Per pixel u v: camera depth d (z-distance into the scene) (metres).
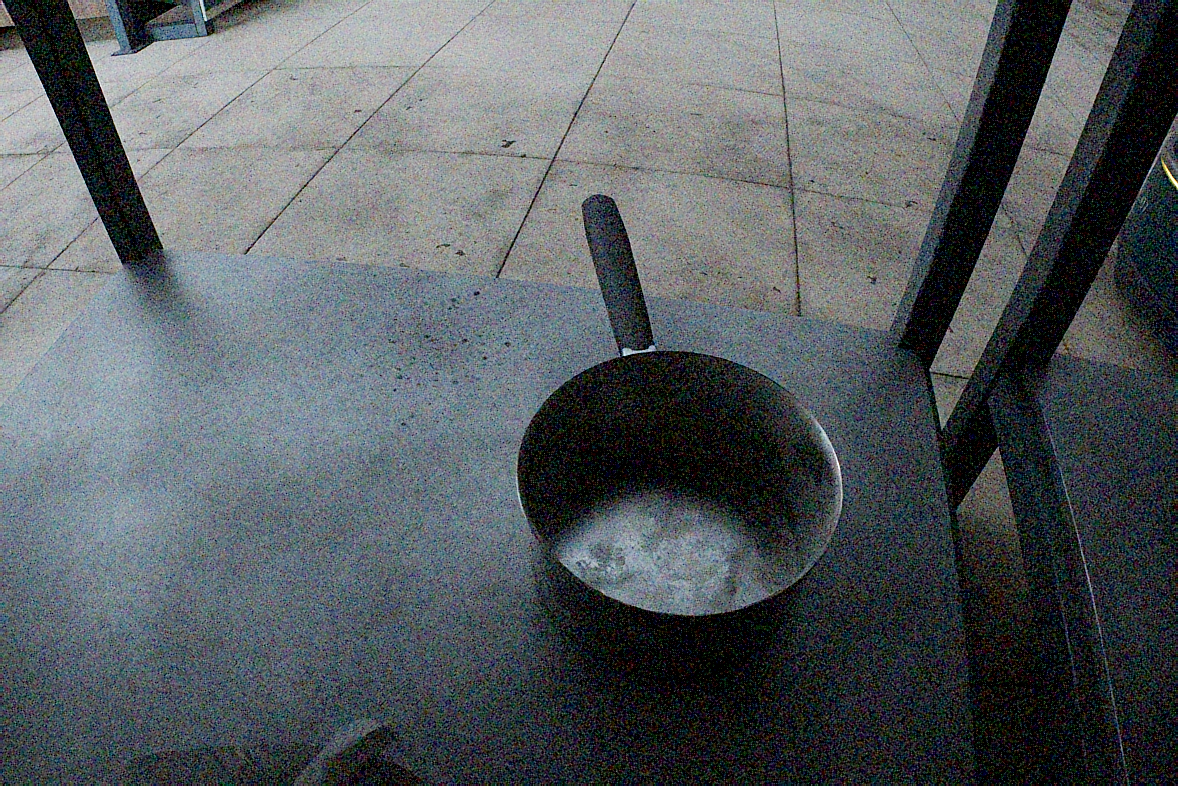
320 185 1.094
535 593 0.393
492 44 1.550
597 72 1.430
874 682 0.358
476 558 0.407
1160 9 0.301
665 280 0.930
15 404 0.476
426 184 1.091
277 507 0.424
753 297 0.912
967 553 0.655
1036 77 0.360
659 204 1.059
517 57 1.487
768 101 1.355
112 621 0.361
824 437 0.366
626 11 1.753
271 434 0.464
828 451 0.361
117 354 0.516
